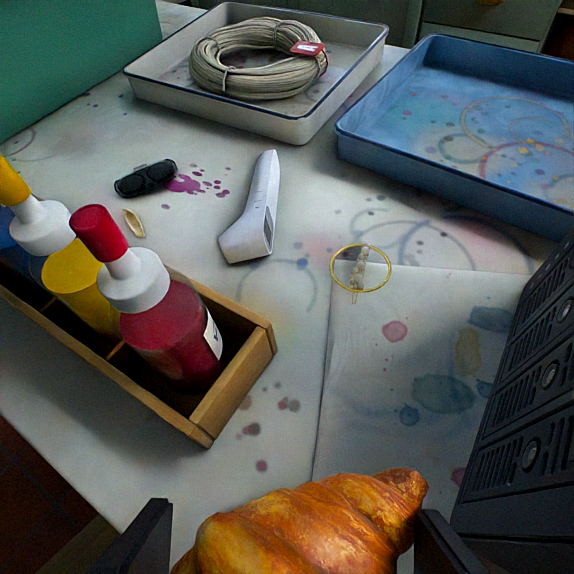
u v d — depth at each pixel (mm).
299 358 305
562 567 136
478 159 412
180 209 414
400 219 378
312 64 495
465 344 298
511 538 151
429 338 303
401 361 294
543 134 427
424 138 441
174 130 501
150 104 544
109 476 266
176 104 517
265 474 259
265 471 260
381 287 334
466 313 312
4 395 308
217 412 253
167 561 120
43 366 320
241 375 262
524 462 168
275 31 555
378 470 253
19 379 315
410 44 1636
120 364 280
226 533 110
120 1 551
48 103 541
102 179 456
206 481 259
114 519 251
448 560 97
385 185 408
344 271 347
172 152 474
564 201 367
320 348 308
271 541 108
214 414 250
